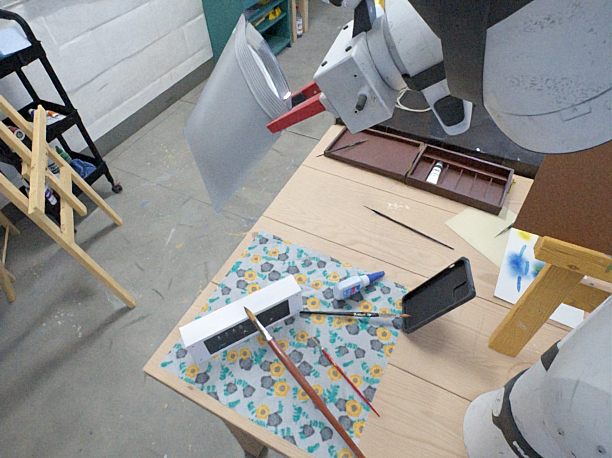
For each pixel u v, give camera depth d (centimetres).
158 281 160.3
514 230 80.0
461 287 59.1
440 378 60.7
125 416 125.8
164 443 120.4
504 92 20.5
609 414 23.3
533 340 64.5
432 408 57.8
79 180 154.7
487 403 52.7
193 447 119.5
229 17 239.8
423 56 29.1
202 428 123.0
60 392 131.2
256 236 80.6
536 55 17.4
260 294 63.2
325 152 96.4
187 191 195.7
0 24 150.7
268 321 65.4
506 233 79.7
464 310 68.4
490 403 51.6
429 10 17.4
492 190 87.5
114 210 187.9
